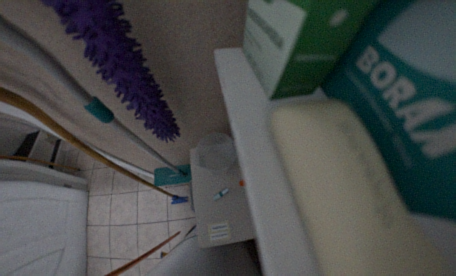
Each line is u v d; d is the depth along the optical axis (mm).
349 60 91
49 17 120
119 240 1002
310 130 65
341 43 75
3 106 193
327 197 53
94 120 329
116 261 913
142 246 994
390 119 68
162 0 150
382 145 76
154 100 210
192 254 382
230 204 363
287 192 85
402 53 53
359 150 57
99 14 98
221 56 155
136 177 581
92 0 85
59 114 272
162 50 215
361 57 80
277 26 82
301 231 74
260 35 107
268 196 84
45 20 122
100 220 1068
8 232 549
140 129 413
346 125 64
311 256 66
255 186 87
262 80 124
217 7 172
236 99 122
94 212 1097
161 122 269
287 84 105
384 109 71
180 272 266
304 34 68
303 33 67
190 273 262
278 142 82
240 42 228
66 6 76
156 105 232
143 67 174
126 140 455
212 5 169
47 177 784
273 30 87
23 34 97
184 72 265
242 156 98
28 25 123
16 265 560
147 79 191
